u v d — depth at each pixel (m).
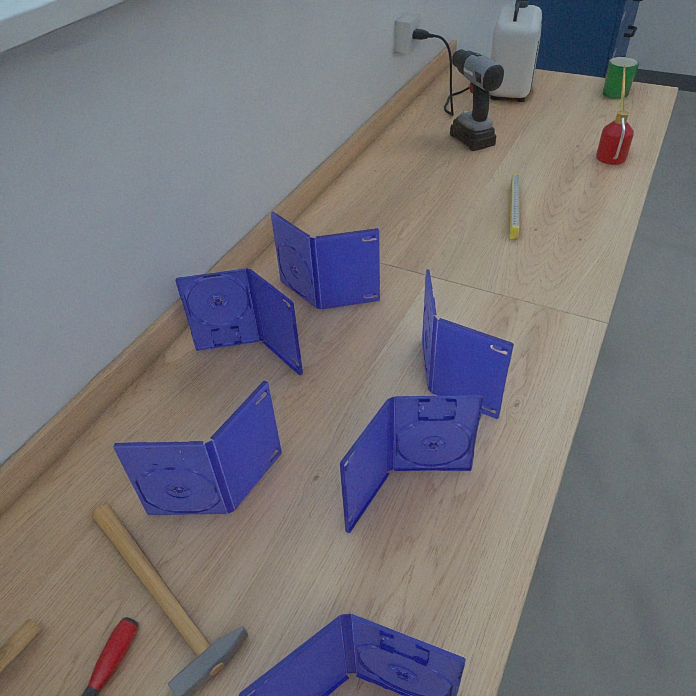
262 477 0.950
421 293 1.252
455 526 0.877
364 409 1.039
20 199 0.820
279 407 1.050
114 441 1.012
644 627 1.628
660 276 2.673
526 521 0.878
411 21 1.683
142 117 0.971
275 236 1.215
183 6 0.981
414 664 0.652
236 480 0.883
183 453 0.803
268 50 1.215
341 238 1.122
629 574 1.732
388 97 1.802
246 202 1.299
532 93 1.935
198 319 1.111
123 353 1.074
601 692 1.522
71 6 0.723
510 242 1.367
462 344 0.946
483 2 2.342
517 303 1.218
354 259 1.159
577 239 1.365
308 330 1.186
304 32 1.311
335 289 1.201
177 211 1.110
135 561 0.838
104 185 0.941
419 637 0.770
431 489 0.922
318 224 1.450
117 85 0.909
